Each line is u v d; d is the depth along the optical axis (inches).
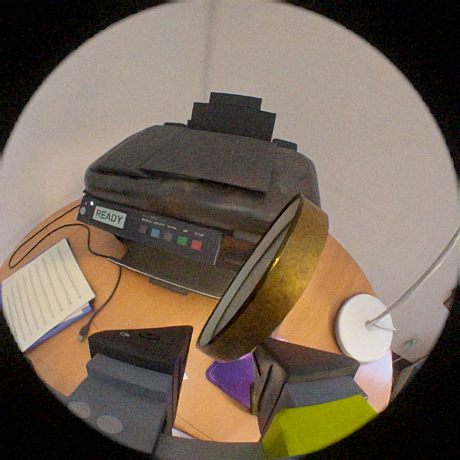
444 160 13.30
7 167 12.78
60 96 14.46
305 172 14.67
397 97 14.27
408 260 23.53
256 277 5.51
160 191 11.91
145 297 15.60
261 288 2.61
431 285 21.12
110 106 21.23
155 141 15.49
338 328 13.92
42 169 17.75
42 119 14.21
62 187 21.67
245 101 19.46
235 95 19.38
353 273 18.58
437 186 15.74
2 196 13.53
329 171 26.95
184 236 12.49
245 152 14.79
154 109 27.08
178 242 12.33
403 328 28.21
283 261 2.63
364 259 29.65
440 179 14.95
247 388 11.35
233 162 13.57
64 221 20.24
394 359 31.72
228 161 13.63
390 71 12.64
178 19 17.89
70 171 21.65
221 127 21.13
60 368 9.70
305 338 14.14
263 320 2.65
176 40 20.90
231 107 20.00
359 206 26.32
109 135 23.84
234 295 7.16
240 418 9.77
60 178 20.78
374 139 19.90
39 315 11.58
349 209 27.72
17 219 16.88
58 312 12.42
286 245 2.67
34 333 10.29
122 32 14.29
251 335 2.77
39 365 9.00
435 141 13.24
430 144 14.07
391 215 23.14
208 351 3.47
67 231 19.27
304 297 16.67
